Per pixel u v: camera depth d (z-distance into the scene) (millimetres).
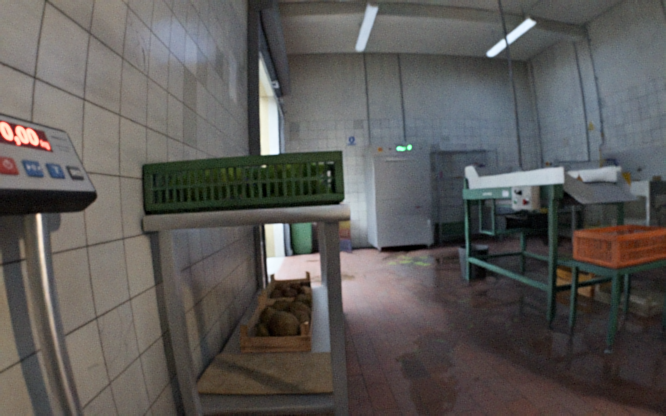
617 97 3774
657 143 3213
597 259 1455
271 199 877
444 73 5715
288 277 3690
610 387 1072
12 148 325
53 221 499
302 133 5568
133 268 784
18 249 409
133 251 792
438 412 1152
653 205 3095
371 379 1457
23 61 408
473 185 2852
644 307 1654
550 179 1807
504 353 1557
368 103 5636
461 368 1472
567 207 4632
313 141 5584
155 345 851
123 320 707
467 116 5762
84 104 591
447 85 5724
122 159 756
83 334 550
